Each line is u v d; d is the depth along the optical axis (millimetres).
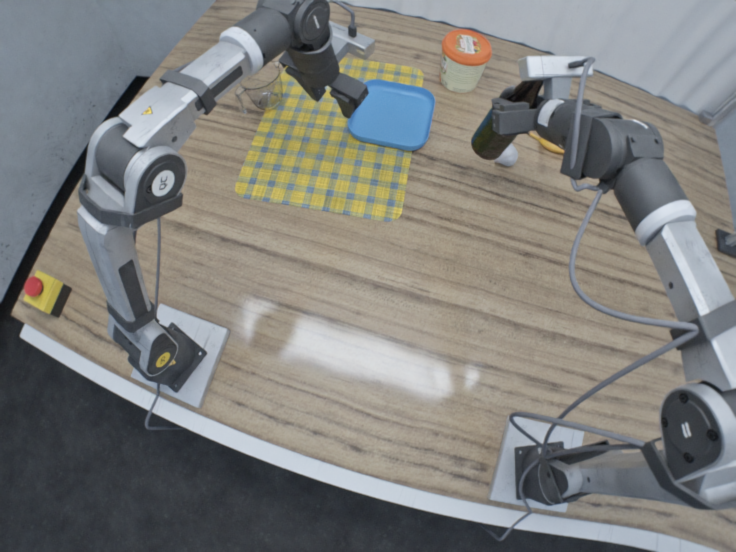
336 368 646
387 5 993
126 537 1230
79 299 680
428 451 596
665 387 625
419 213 755
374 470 585
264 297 690
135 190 315
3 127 1230
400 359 652
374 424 612
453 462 589
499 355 655
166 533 1250
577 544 1241
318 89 615
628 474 312
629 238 743
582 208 767
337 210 753
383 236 736
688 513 536
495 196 772
